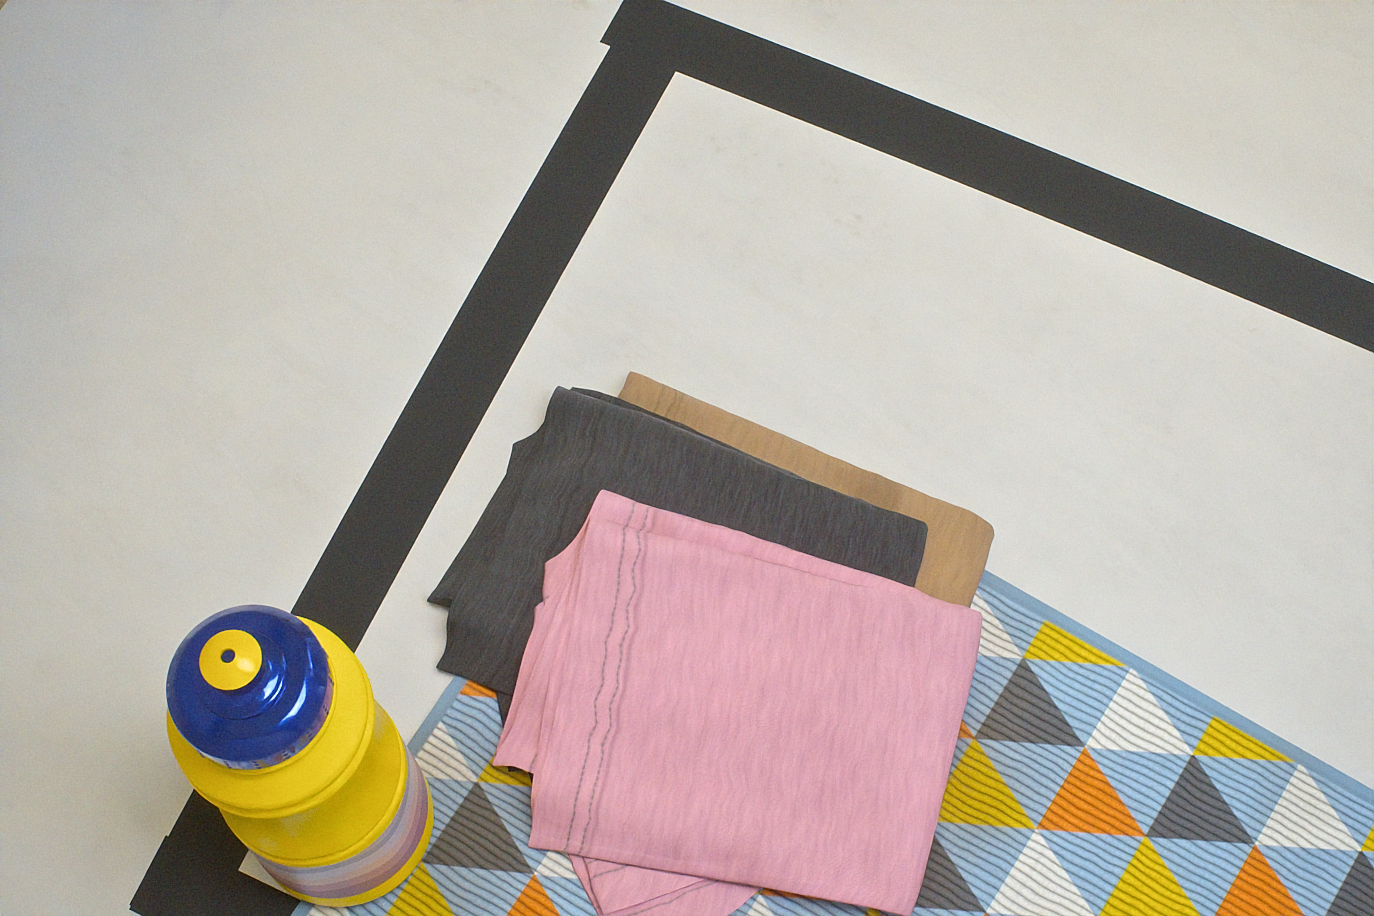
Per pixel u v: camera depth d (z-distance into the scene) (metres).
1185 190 1.114
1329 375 1.080
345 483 1.062
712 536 1.022
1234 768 1.010
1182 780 1.009
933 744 0.998
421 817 0.975
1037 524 1.054
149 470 1.065
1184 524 1.054
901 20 1.148
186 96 1.135
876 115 1.128
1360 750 1.016
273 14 1.151
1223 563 1.047
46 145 1.126
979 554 1.034
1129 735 1.016
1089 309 1.092
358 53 1.142
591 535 1.017
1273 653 1.032
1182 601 1.041
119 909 0.992
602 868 0.991
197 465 1.066
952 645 1.007
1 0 2.078
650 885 0.989
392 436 1.070
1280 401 1.075
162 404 1.076
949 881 0.994
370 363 1.083
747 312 1.092
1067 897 0.991
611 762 0.995
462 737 1.017
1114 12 1.150
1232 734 1.016
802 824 0.986
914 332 1.088
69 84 1.138
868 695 0.999
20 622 1.039
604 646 1.005
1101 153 1.121
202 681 0.853
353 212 1.111
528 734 1.004
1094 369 1.081
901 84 1.135
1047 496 1.059
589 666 1.002
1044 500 1.058
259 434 1.071
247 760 0.849
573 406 1.055
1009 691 1.024
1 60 1.144
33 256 1.104
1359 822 1.001
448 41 1.144
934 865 0.996
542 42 1.144
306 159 1.122
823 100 1.131
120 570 1.048
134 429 1.072
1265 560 1.048
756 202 1.112
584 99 1.132
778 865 0.980
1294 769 1.010
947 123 1.127
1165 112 1.129
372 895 0.978
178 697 0.855
